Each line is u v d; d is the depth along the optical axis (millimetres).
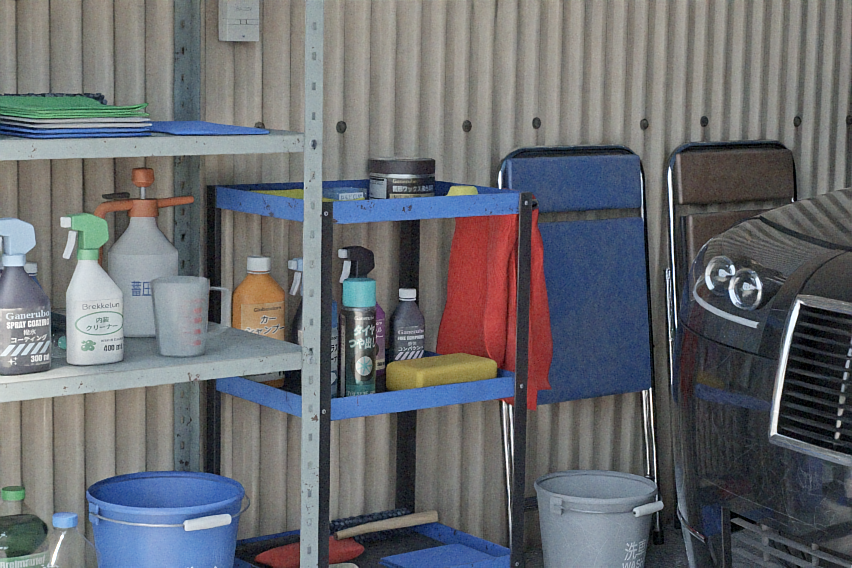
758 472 2942
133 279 3236
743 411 2973
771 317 2932
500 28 3909
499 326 3587
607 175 4070
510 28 3907
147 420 3507
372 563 3584
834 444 2808
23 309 2869
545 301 3633
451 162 3873
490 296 3583
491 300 3581
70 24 3302
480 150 3907
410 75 3771
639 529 3721
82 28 3325
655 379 4286
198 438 3515
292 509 3734
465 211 3369
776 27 4400
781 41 4405
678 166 4207
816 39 4478
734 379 3000
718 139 4319
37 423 3364
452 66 3844
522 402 3503
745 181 4331
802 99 4500
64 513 3000
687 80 4258
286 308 3646
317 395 3167
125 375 2941
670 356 4236
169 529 3095
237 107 3545
